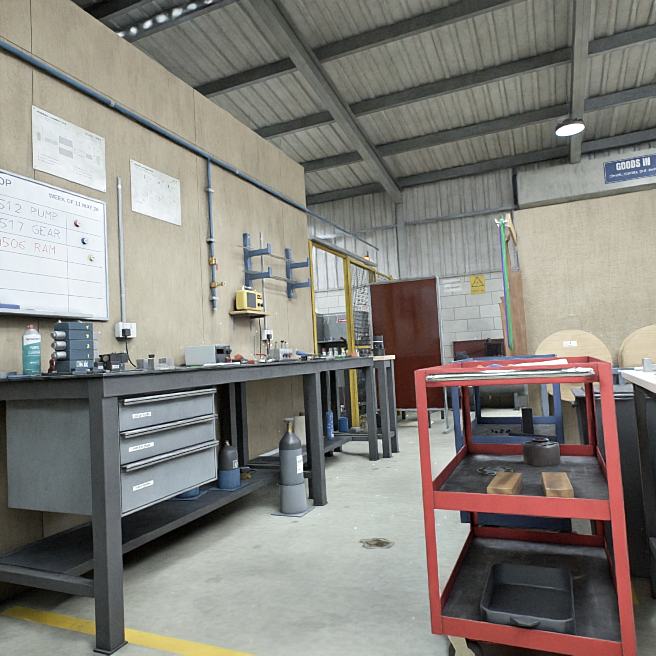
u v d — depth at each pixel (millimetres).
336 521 2858
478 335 8129
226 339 3652
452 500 1427
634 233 4134
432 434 5683
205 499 2693
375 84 6289
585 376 1248
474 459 2040
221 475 2880
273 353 3185
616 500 1266
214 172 3670
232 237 3819
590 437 1982
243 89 6393
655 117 6924
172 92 3309
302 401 4665
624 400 1991
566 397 3806
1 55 2257
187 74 6106
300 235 4887
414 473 3892
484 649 1561
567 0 5050
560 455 2019
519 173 7565
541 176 7443
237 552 2475
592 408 1983
